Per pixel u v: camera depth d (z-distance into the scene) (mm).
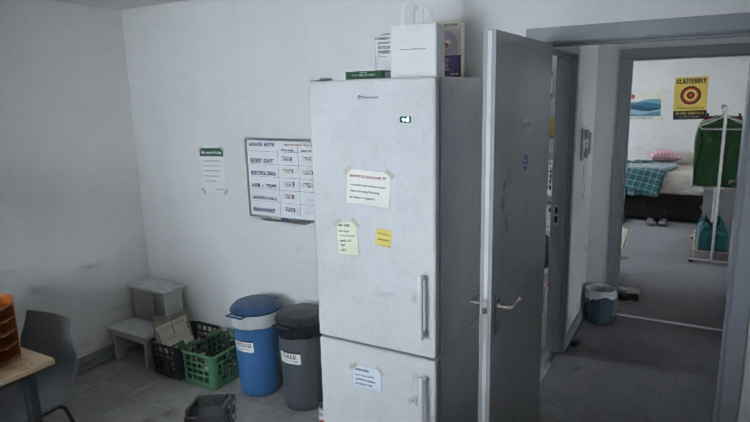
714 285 5254
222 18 3503
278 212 3564
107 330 4034
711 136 5873
